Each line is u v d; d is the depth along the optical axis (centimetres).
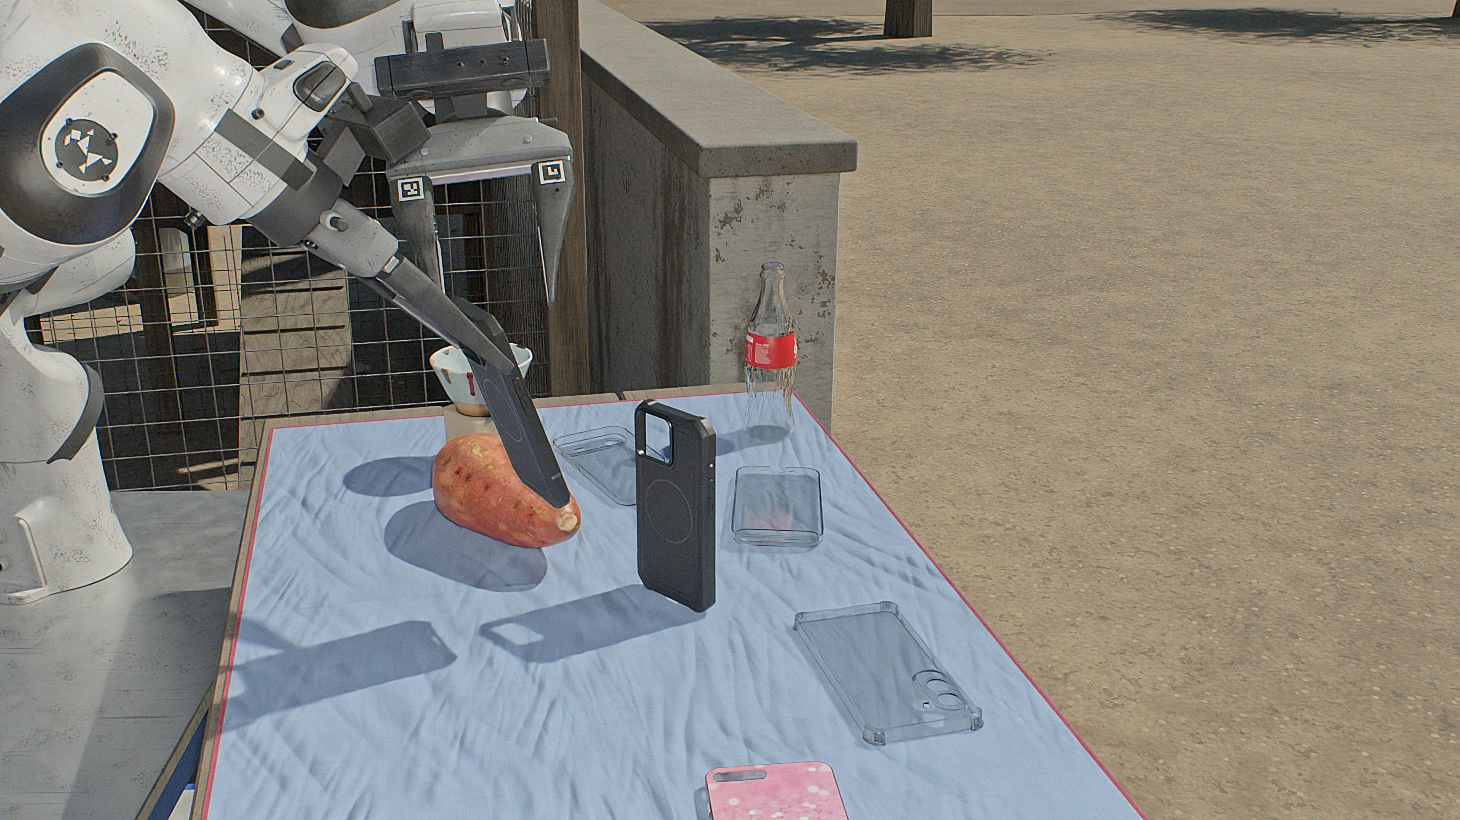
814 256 212.2
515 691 96.3
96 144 73.5
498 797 85.2
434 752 89.5
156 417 354.9
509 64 101.4
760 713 94.0
